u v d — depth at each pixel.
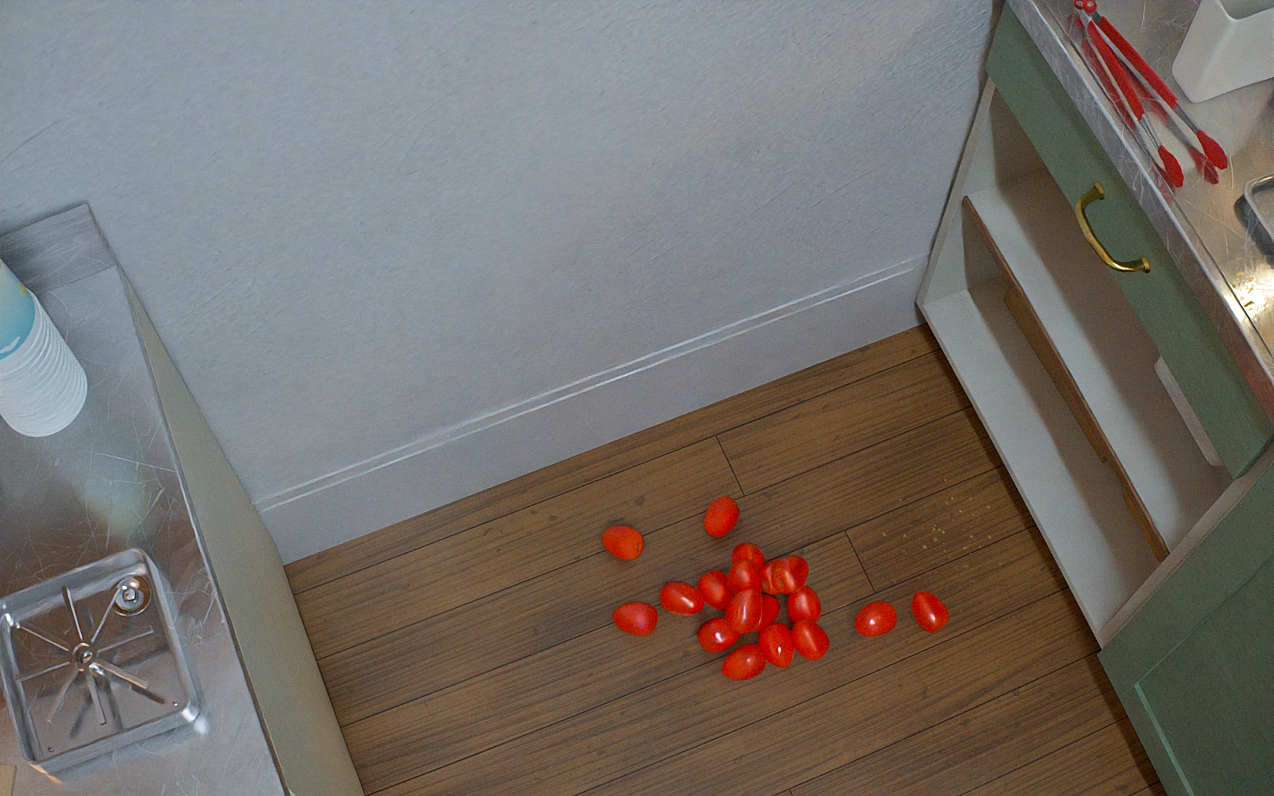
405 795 2.225
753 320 2.289
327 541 2.360
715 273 2.123
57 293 1.522
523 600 2.350
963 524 2.401
